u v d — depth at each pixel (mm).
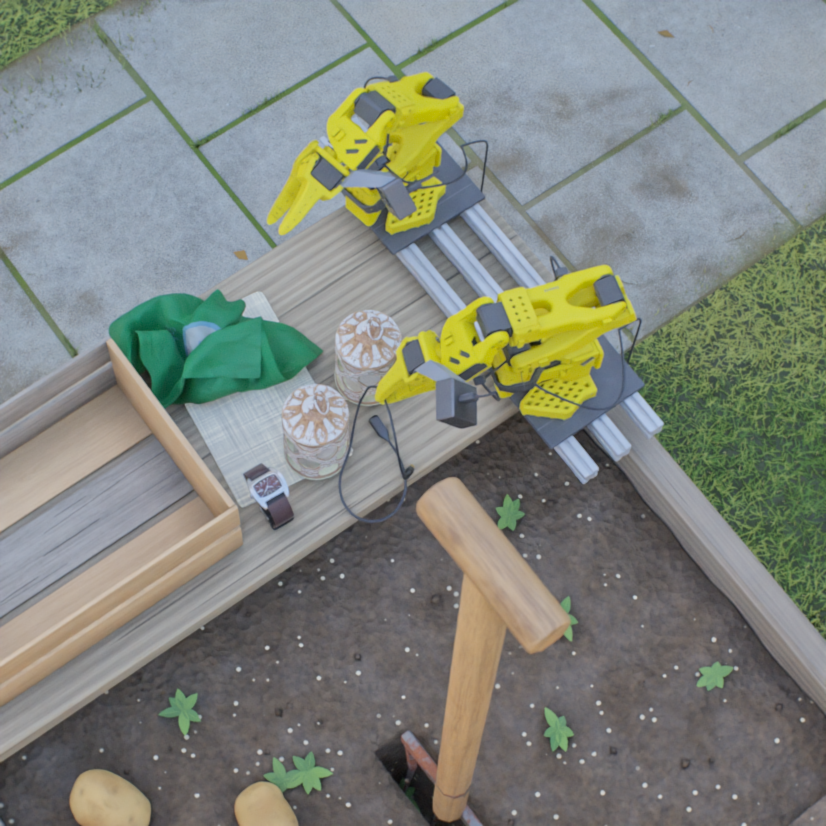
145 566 1867
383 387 1934
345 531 2115
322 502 2026
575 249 2789
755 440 2670
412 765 2001
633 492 2140
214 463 2041
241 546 2003
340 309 2120
